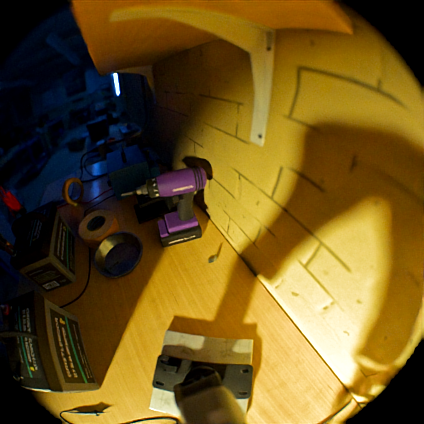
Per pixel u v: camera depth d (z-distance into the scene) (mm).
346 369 165
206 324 326
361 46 58
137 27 116
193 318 336
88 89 5930
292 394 187
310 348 258
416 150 61
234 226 432
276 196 266
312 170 188
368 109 94
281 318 323
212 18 104
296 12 63
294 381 209
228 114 292
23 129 4903
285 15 76
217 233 514
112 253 455
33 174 2954
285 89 170
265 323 319
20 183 2713
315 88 135
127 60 324
